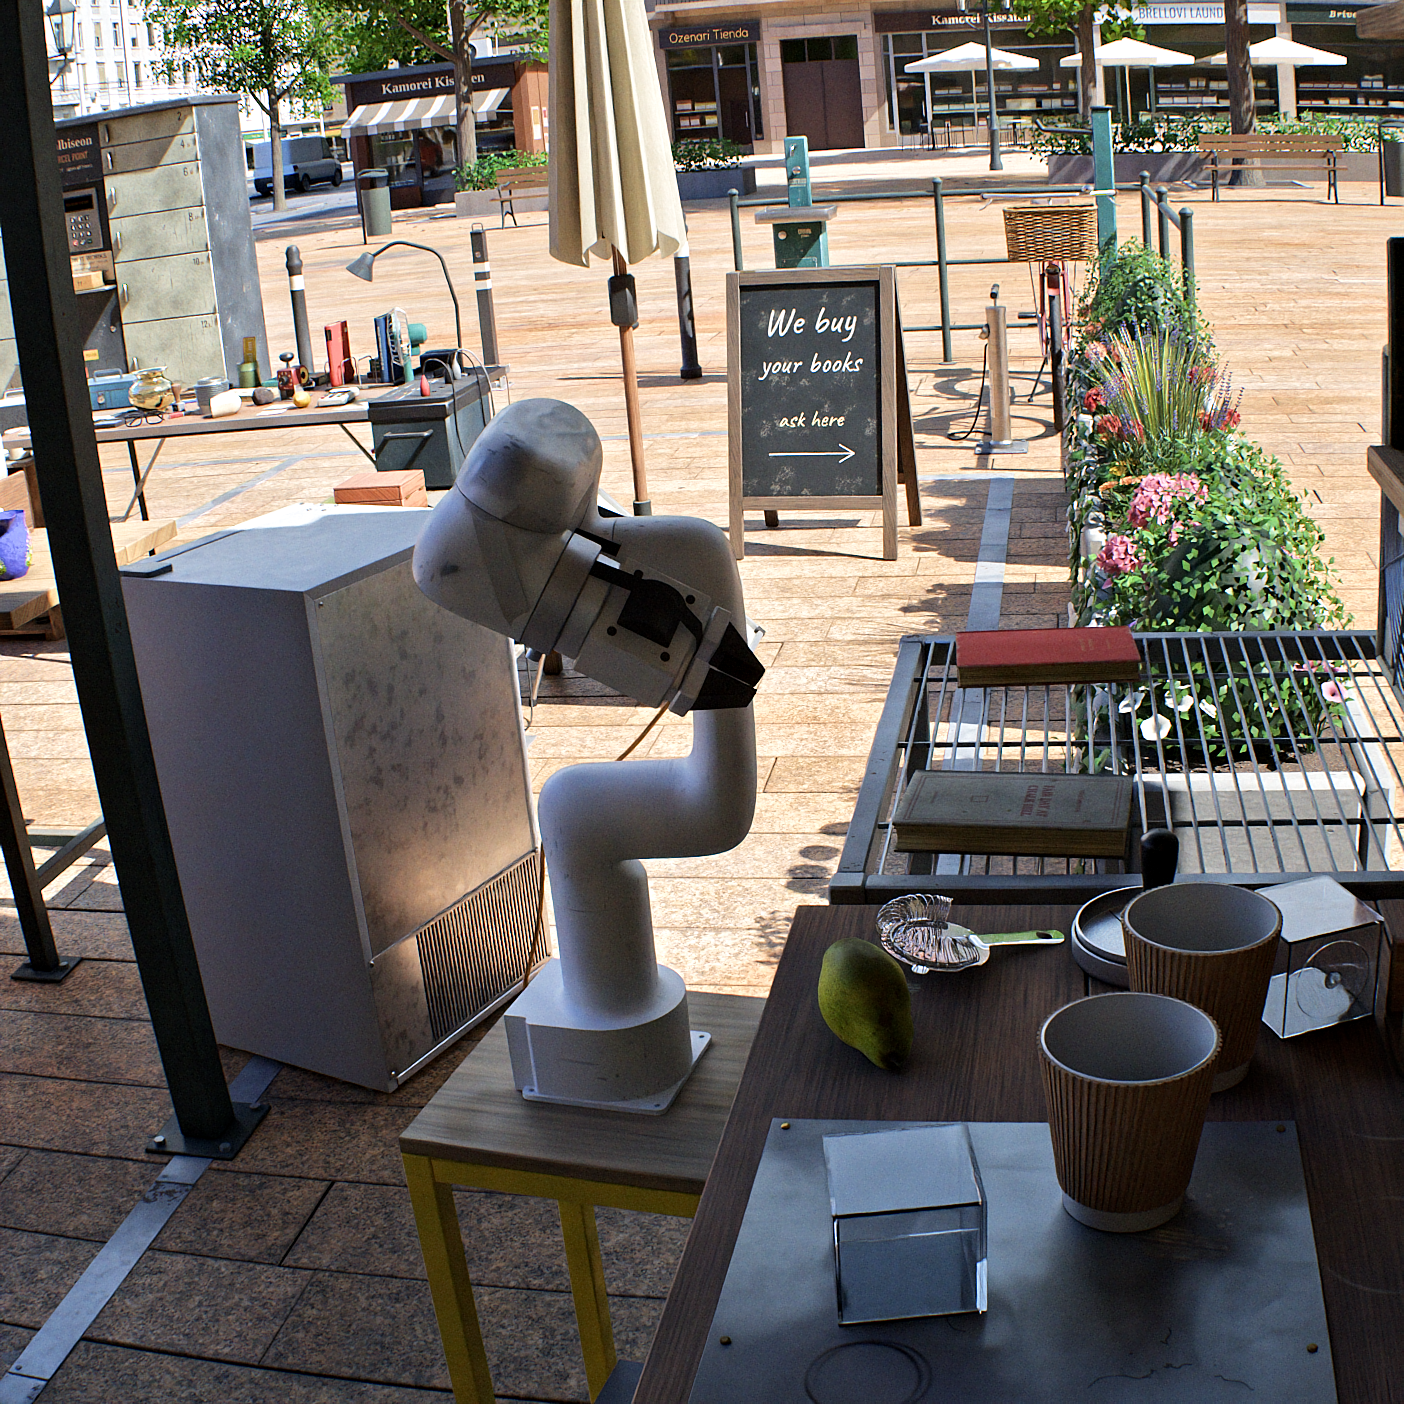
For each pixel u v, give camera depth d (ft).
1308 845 8.161
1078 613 10.904
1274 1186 3.152
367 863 8.625
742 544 18.766
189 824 9.010
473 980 9.512
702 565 4.219
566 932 4.616
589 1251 5.689
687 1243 3.183
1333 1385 2.600
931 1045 3.794
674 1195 4.371
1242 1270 2.926
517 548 3.448
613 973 4.619
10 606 9.600
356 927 8.613
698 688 3.543
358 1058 8.965
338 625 8.261
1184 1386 2.657
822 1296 2.994
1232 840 8.225
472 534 3.431
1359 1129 3.299
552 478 3.417
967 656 6.072
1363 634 6.211
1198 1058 3.113
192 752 8.799
